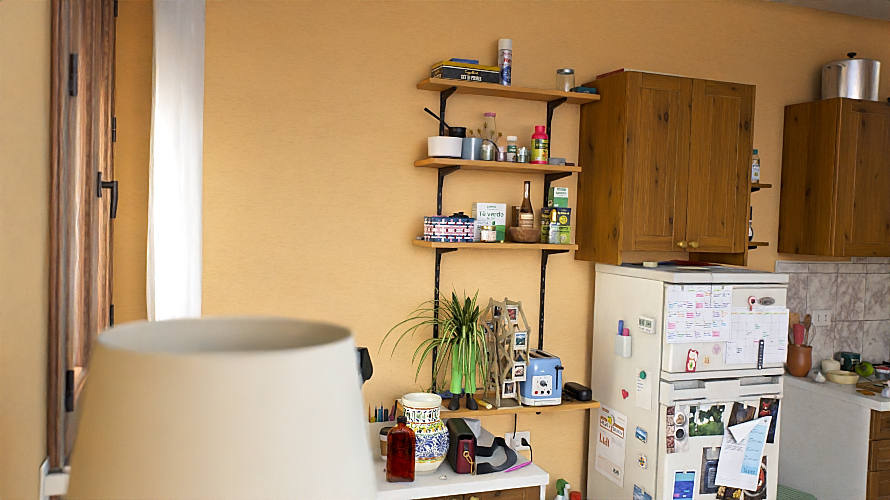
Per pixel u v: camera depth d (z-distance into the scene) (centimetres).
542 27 314.9
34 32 110.8
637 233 294.5
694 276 273.7
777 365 290.0
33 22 109.9
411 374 301.8
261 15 274.1
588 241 315.0
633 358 293.4
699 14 342.9
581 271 327.5
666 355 274.0
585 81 323.5
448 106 301.7
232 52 271.1
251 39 273.2
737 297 281.4
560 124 320.2
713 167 306.0
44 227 122.2
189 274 234.9
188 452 61.9
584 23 321.9
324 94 283.7
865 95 343.1
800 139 353.6
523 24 311.7
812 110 347.2
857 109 336.1
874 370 379.9
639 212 294.4
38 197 116.2
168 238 221.7
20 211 102.6
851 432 324.8
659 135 295.9
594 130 311.9
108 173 224.3
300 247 283.3
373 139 291.3
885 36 384.4
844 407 328.4
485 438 291.1
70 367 141.3
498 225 301.1
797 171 354.9
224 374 63.1
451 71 284.6
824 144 340.5
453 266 305.9
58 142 126.8
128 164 260.7
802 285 371.8
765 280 285.6
